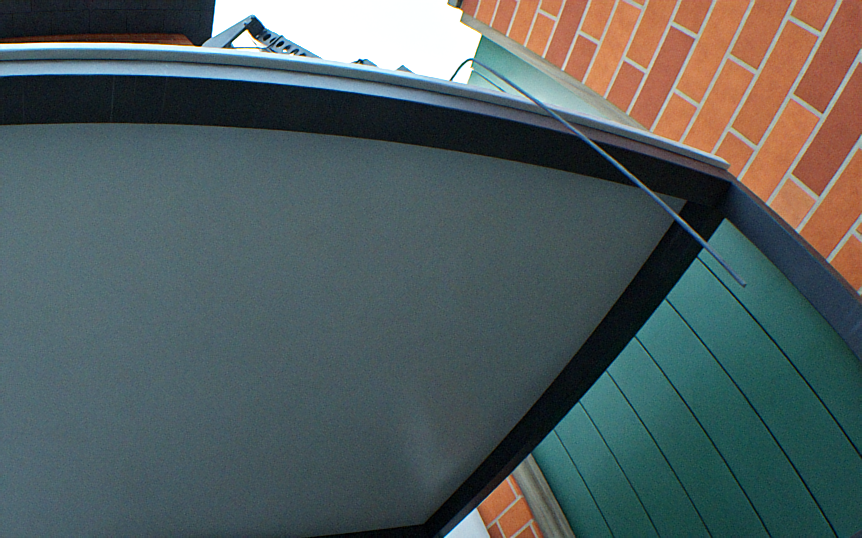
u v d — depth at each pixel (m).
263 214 0.649
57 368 0.846
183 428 0.975
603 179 0.528
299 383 0.896
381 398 0.937
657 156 0.495
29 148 0.578
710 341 0.759
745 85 0.539
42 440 0.981
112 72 0.478
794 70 0.441
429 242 0.676
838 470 0.501
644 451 0.946
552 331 0.810
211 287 0.737
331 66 0.502
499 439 1.068
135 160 0.593
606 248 0.666
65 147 0.579
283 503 1.207
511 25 1.063
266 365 0.860
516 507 1.314
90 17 4.023
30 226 0.656
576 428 1.154
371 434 1.021
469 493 1.181
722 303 0.721
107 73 0.476
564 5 0.885
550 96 1.065
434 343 0.831
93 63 0.493
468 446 1.080
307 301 0.759
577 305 0.761
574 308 0.767
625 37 0.759
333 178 0.608
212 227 0.664
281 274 0.721
